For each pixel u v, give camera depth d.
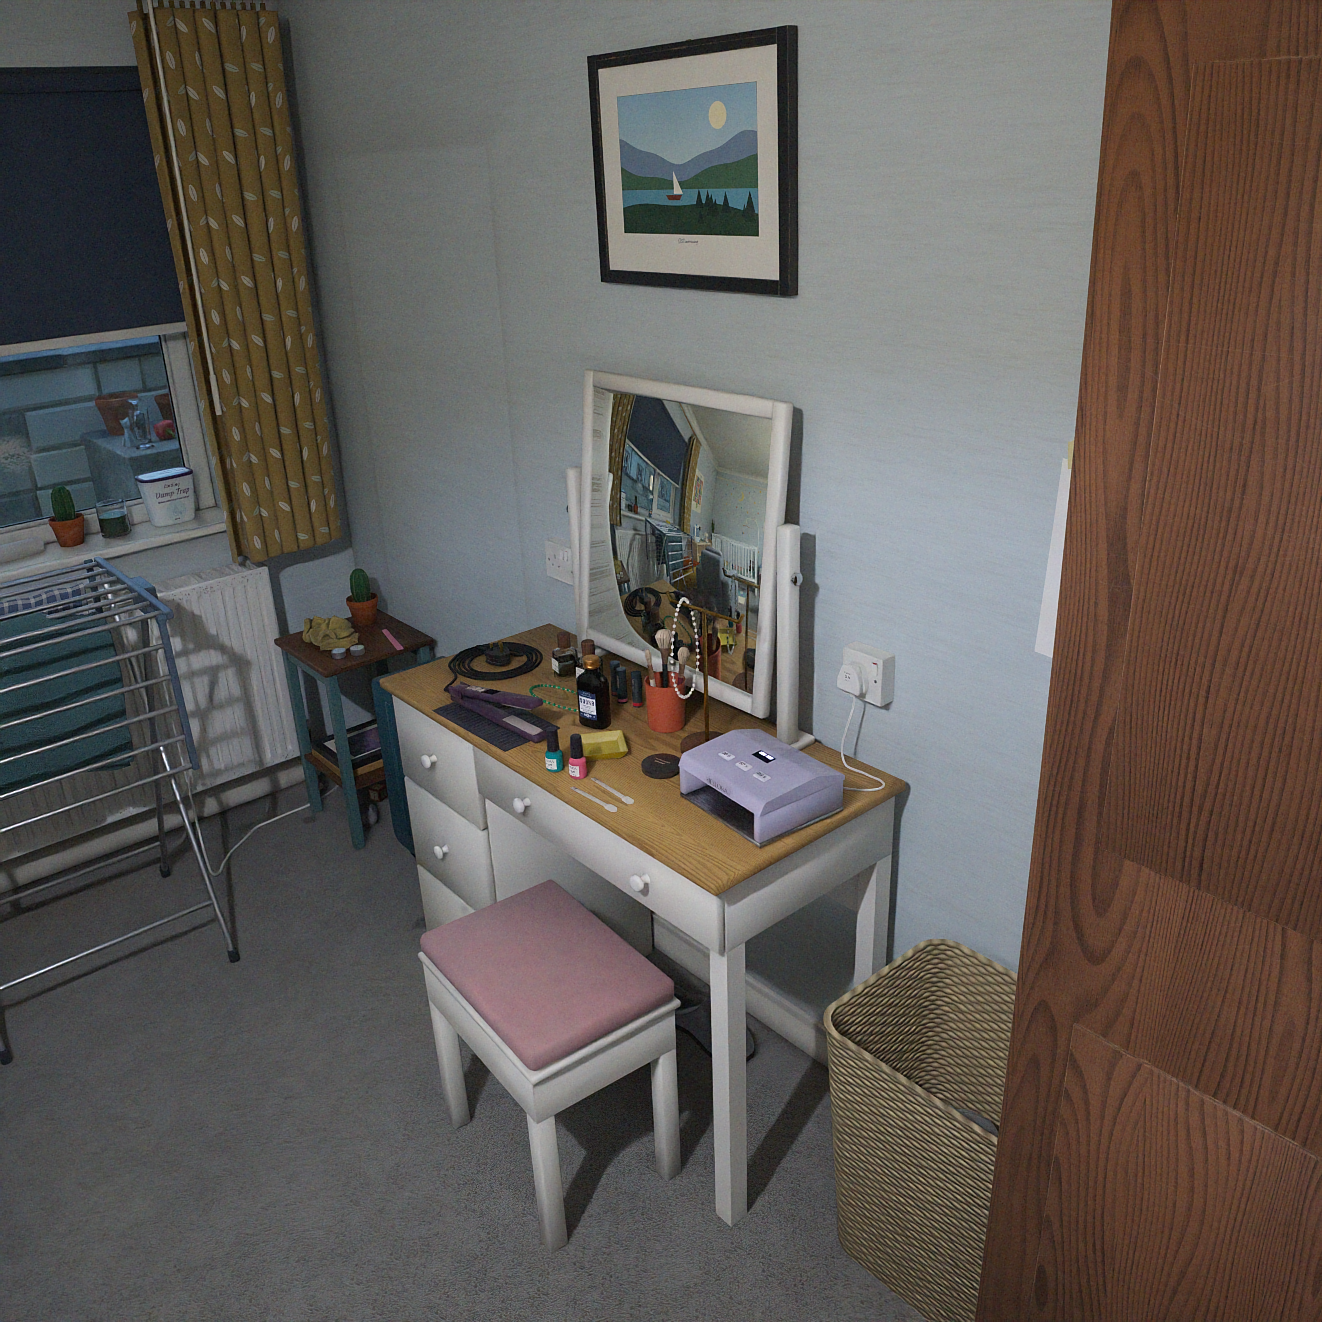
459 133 2.457
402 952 2.787
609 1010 1.892
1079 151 1.434
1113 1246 1.119
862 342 1.790
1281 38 0.716
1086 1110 1.098
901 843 2.040
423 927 2.878
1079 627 0.960
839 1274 1.923
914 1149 1.703
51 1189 2.138
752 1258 1.960
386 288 2.891
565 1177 2.139
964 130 1.548
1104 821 0.991
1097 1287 1.152
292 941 2.841
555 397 2.462
